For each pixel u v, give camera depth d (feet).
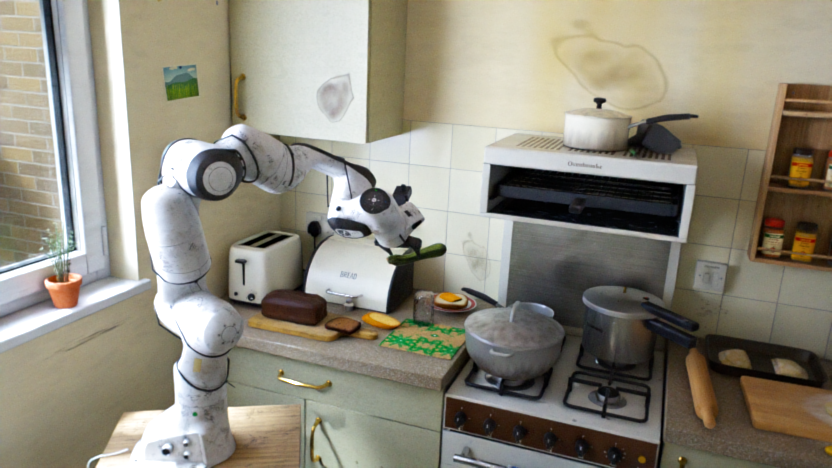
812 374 6.277
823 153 6.210
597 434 5.541
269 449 5.177
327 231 8.123
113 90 5.819
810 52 6.086
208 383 4.818
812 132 6.200
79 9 5.530
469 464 5.786
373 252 7.511
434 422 6.144
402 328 6.826
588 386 6.207
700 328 6.978
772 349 6.635
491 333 5.869
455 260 7.753
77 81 5.604
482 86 7.184
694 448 5.227
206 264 4.622
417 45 7.324
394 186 7.797
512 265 7.359
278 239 7.629
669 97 6.575
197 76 6.617
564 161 5.840
